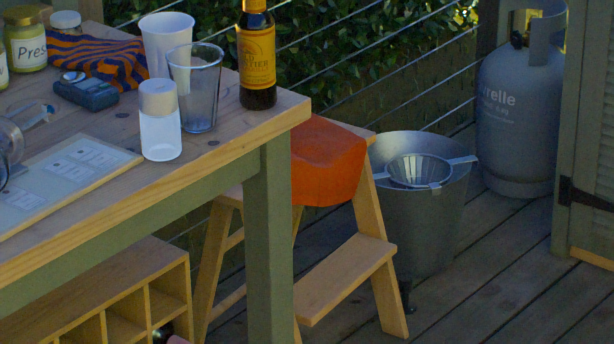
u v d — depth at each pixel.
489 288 3.386
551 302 3.332
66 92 2.311
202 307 3.033
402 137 3.540
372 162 3.533
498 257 3.506
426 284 3.404
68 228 1.962
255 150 2.313
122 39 2.534
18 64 2.396
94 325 2.403
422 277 3.430
